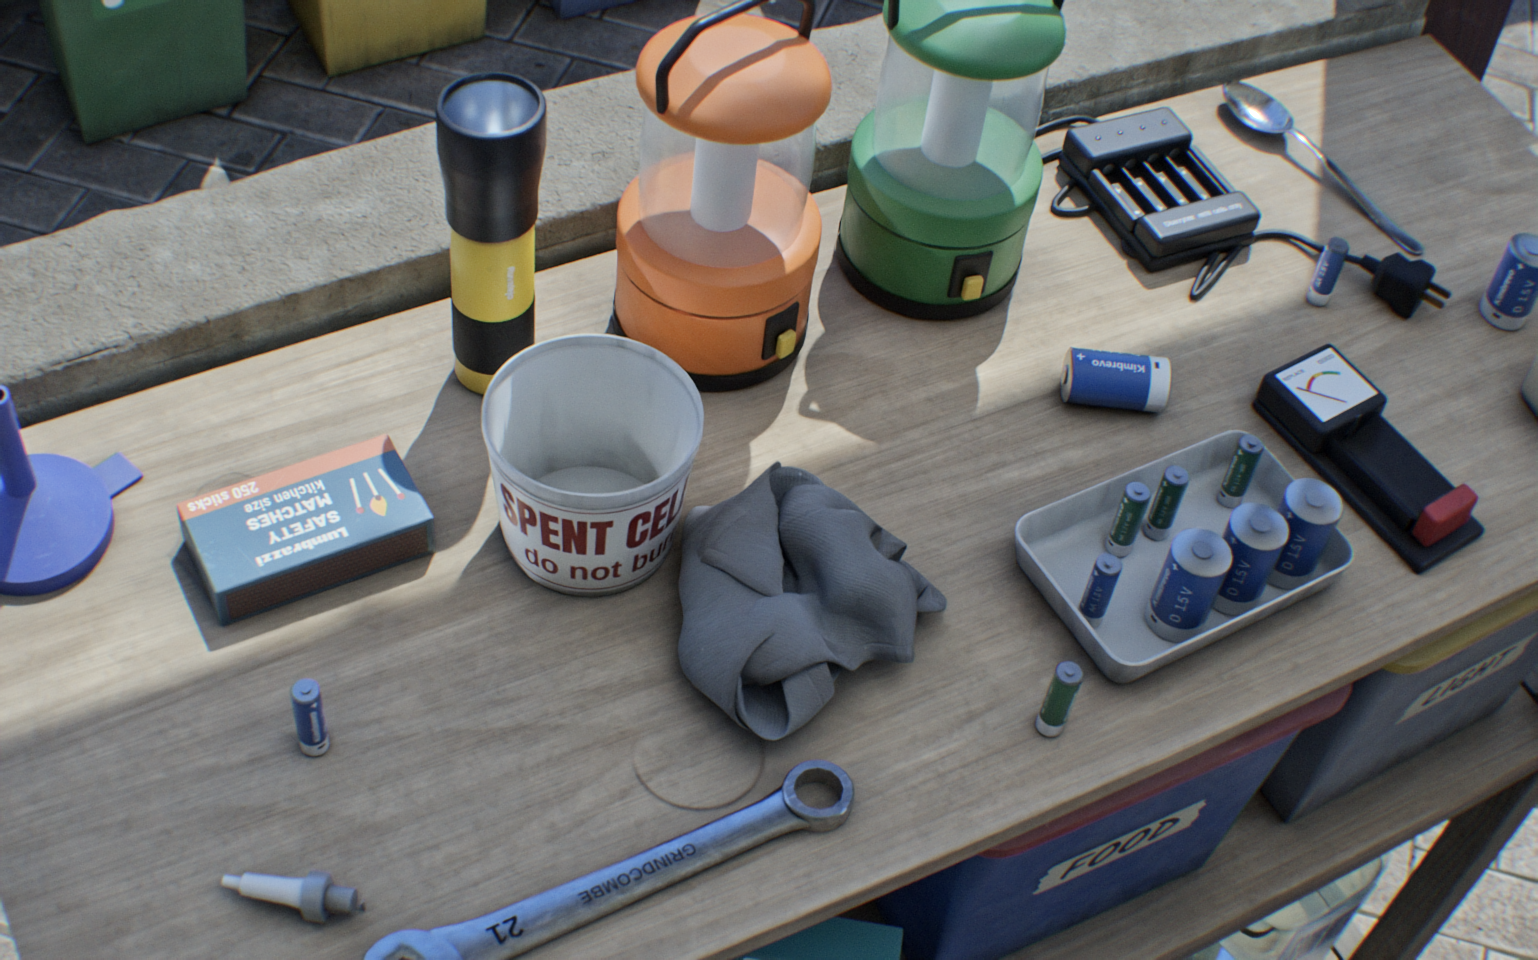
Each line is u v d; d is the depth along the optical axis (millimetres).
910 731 987
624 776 958
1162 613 1021
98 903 887
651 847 924
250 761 945
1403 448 1116
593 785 953
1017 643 1028
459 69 2749
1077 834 1148
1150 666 1001
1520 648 1336
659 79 972
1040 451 1116
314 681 920
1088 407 1142
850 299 1183
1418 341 1204
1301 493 1027
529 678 990
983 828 954
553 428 1052
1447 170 1321
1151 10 1363
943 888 1172
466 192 987
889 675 1009
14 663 969
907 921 1263
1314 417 1110
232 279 1116
